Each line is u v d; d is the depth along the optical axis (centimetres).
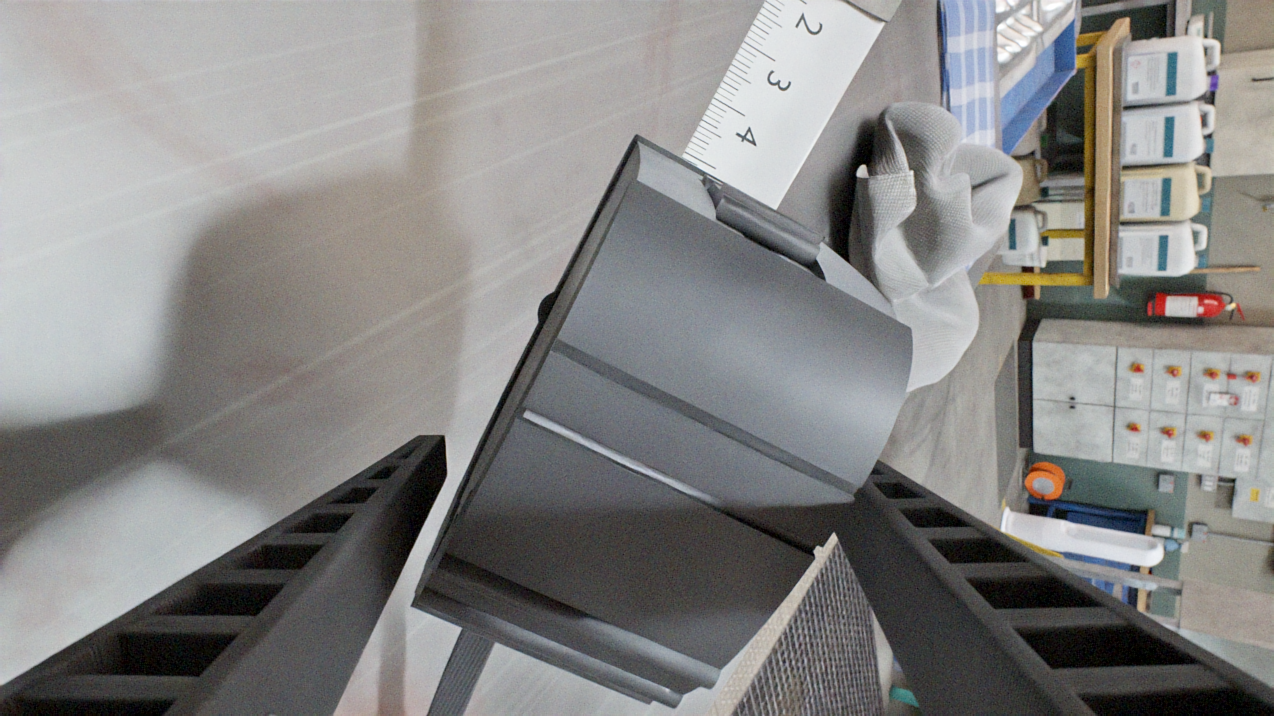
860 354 8.2
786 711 254.9
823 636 273.5
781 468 8.1
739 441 8.0
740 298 7.9
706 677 9.2
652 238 7.8
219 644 5.6
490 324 21.0
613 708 26.9
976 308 46.0
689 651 9.1
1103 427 510.4
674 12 26.8
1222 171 398.7
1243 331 462.7
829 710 285.0
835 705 291.7
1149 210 248.5
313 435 17.0
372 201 17.8
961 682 6.0
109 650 5.5
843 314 8.3
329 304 17.1
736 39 30.3
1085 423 516.4
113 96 13.4
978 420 443.5
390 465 9.7
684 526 8.2
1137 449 503.8
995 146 66.8
